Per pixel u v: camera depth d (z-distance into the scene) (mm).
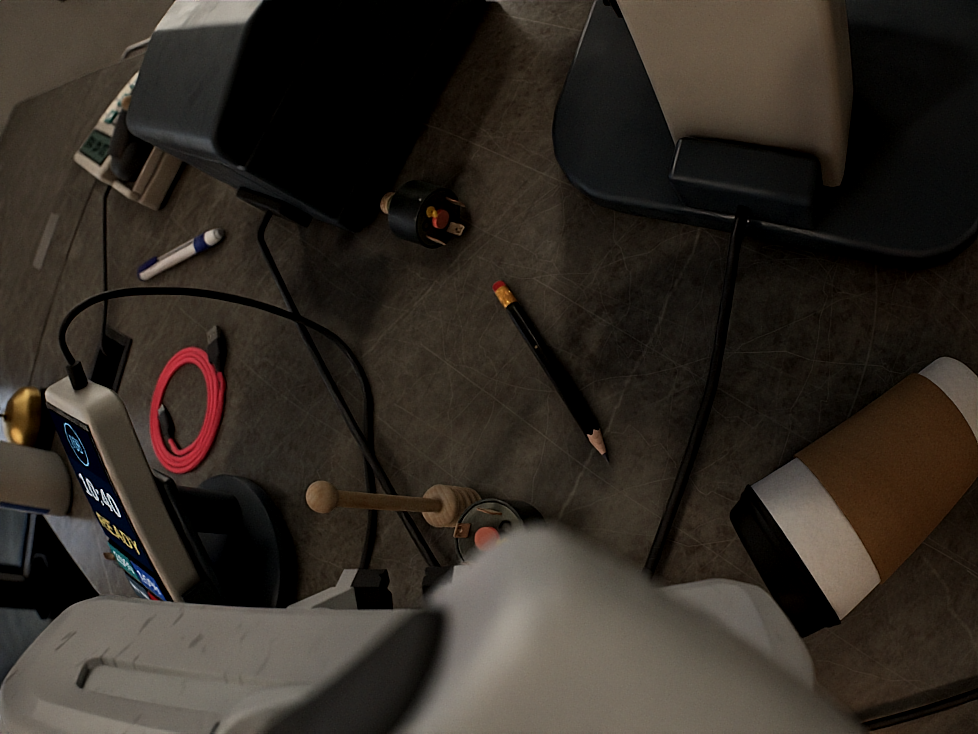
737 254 252
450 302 359
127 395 514
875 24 249
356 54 343
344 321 396
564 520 297
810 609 184
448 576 200
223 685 125
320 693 54
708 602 147
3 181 1034
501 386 331
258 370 426
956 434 177
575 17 368
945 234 218
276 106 318
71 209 712
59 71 1303
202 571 324
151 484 298
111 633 139
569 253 330
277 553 359
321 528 367
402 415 357
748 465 262
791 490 200
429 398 351
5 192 992
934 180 224
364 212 394
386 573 209
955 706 177
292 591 367
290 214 401
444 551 323
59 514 530
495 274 349
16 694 101
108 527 325
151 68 352
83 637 134
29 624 2365
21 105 1164
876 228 235
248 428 418
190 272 502
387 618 155
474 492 320
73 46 1311
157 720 104
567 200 339
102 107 760
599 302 316
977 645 186
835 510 186
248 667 130
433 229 356
